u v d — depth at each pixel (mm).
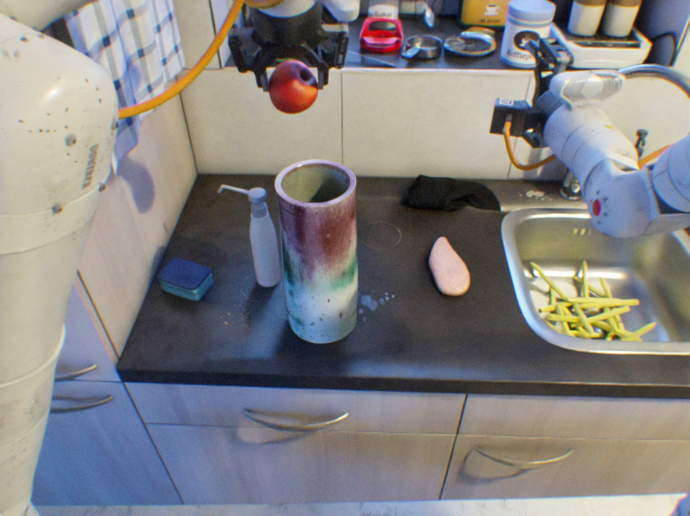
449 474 1132
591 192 591
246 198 1269
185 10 1080
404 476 1146
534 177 1313
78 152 237
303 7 534
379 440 1048
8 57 214
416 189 1214
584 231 1237
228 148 1294
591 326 1226
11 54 215
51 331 309
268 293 1043
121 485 1238
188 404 990
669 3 1115
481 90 1169
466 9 1277
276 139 1272
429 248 1135
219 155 1308
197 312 1008
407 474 1139
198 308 1016
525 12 1076
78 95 225
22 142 213
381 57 1195
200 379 924
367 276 1075
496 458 1028
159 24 945
